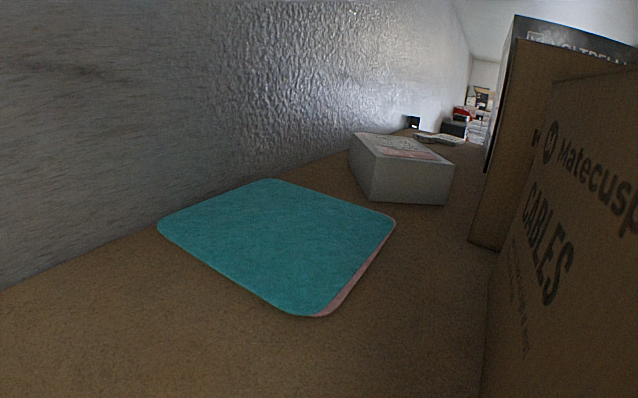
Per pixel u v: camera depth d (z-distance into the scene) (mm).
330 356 164
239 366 150
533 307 112
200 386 134
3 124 141
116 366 133
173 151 285
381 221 315
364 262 247
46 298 161
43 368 115
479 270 257
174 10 231
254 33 326
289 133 452
